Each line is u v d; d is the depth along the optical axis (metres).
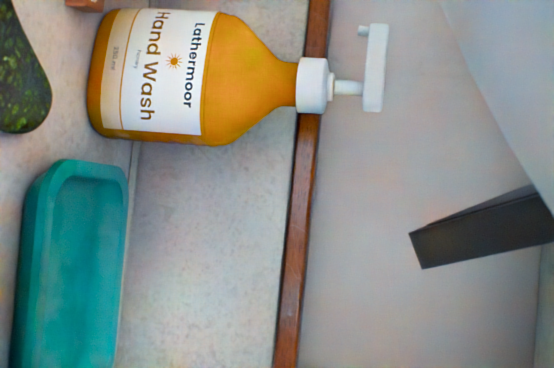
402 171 0.431
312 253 0.436
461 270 0.420
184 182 0.441
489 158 0.423
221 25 0.365
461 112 0.429
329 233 0.435
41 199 0.302
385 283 0.426
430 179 0.428
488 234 0.058
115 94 0.363
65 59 0.344
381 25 0.368
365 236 0.431
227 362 0.425
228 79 0.356
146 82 0.360
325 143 0.441
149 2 0.452
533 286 0.412
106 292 0.391
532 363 0.408
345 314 0.428
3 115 0.283
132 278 0.441
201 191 0.439
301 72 0.358
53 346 0.350
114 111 0.365
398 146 0.433
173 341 0.432
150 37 0.365
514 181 0.420
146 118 0.363
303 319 0.432
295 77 0.362
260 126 0.437
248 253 0.430
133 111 0.363
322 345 0.429
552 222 0.052
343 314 0.429
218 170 0.438
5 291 0.307
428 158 0.430
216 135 0.364
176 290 0.435
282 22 0.441
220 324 0.428
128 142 0.438
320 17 0.433
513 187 0.419
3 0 0.276
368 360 0.423
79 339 0.381
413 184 0.430
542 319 0.393
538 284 0.411
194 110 0.356
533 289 0.412
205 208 0.437
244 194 0.434
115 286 0.392
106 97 0.364
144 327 0.436
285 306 0.418
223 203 0.436
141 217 0.444
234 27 0.365
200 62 0.357
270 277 0.426
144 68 0.361
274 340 0.422
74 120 0.360
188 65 0.358
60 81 0.341
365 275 0.429
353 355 0.425
